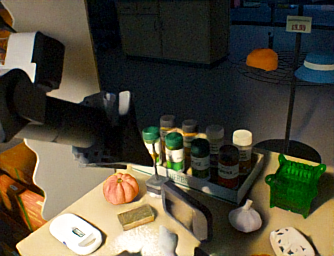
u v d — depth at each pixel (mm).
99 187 782
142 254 588
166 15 4180
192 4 3894
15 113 288
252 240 600
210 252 582
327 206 665
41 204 933
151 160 477
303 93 3230
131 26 4607
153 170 793
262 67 1825
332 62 1607
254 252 574
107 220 676
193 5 3892
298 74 1713
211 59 4112
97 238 613
